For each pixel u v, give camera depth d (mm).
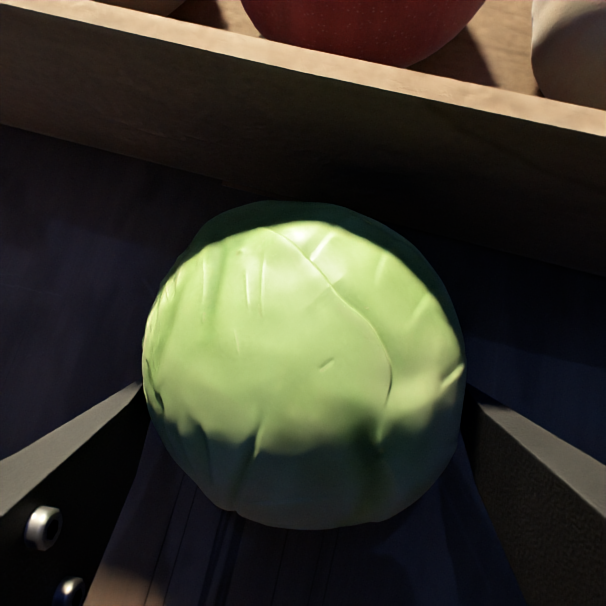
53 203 171
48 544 78
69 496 89
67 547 89
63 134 167
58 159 175
